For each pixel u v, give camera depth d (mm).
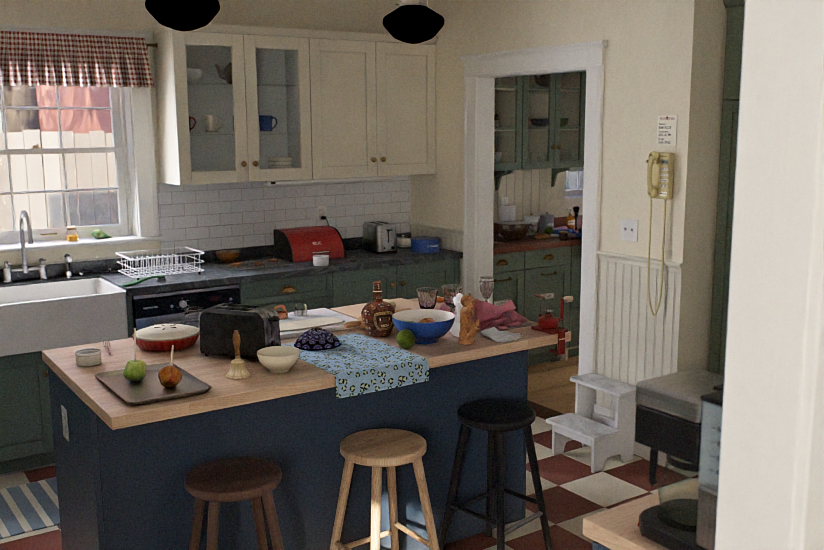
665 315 4468
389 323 3498
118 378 2964
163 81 5046
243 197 5571
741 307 1397
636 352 4654
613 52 4581
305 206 5827
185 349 3348
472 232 5697
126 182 5260
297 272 5158
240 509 3148
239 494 2712
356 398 3363
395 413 3477
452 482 3496
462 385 3651
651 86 4398
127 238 5168
